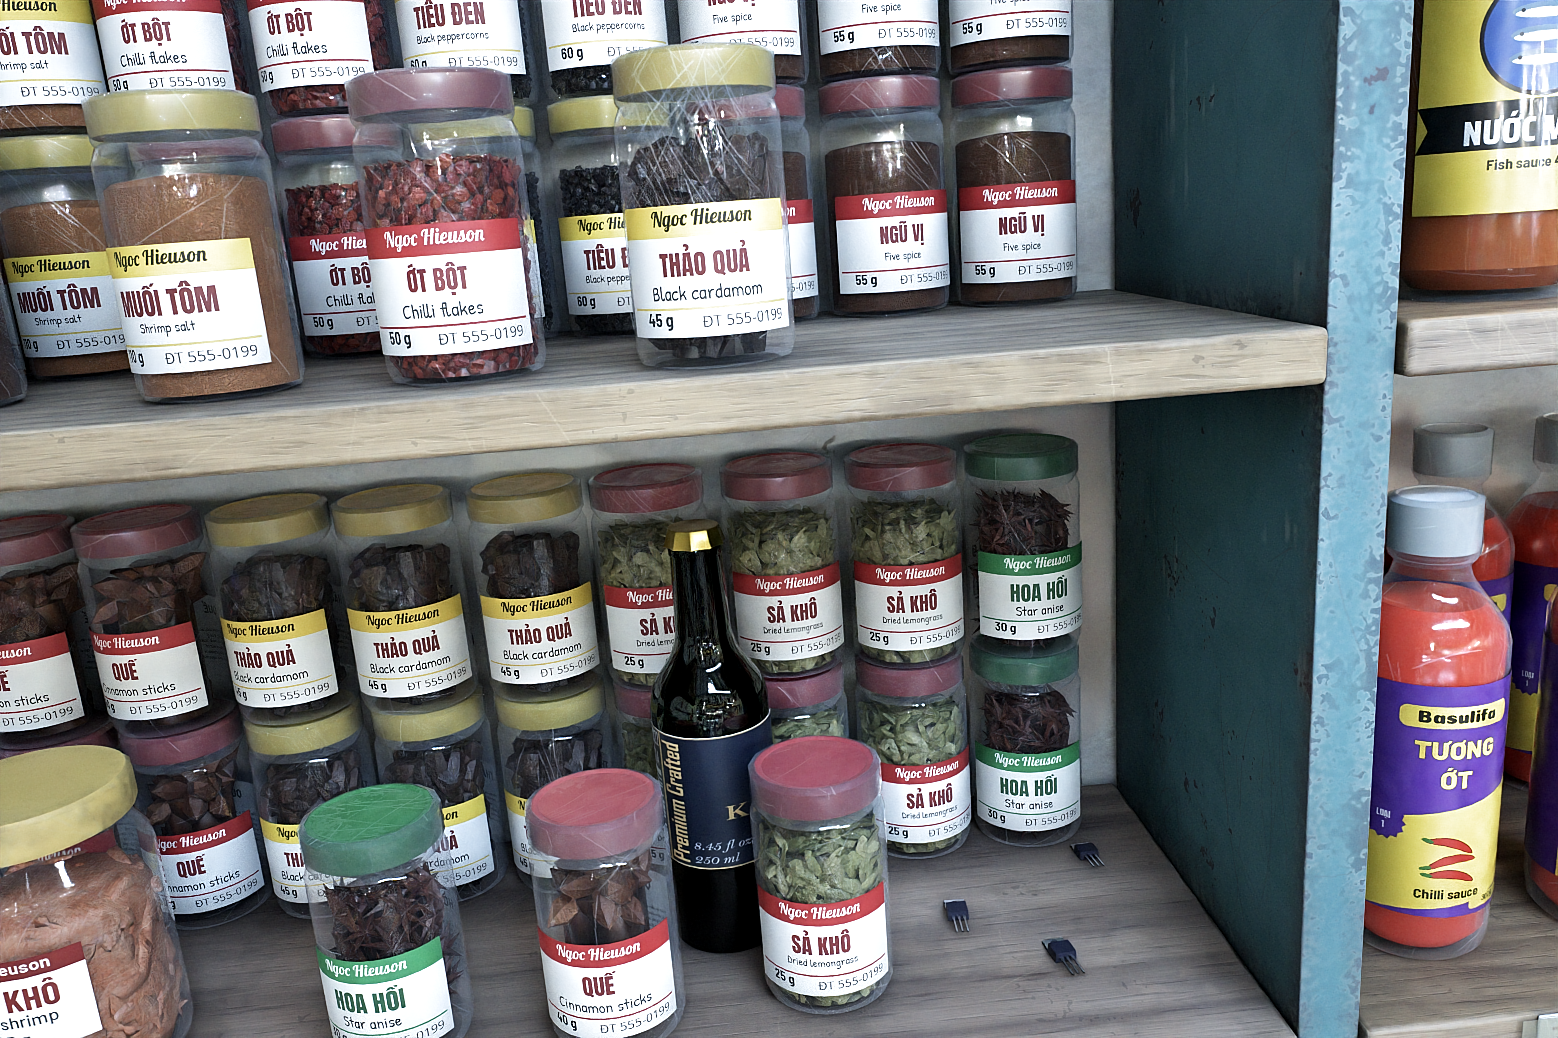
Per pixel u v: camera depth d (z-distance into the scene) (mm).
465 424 395
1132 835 633
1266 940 503
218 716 608
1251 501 481
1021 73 532
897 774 611
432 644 580
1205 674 545
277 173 593
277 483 630
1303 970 473
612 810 480
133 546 559
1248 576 490
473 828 610
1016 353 402
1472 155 429
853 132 606
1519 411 664
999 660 607
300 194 533
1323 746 450
